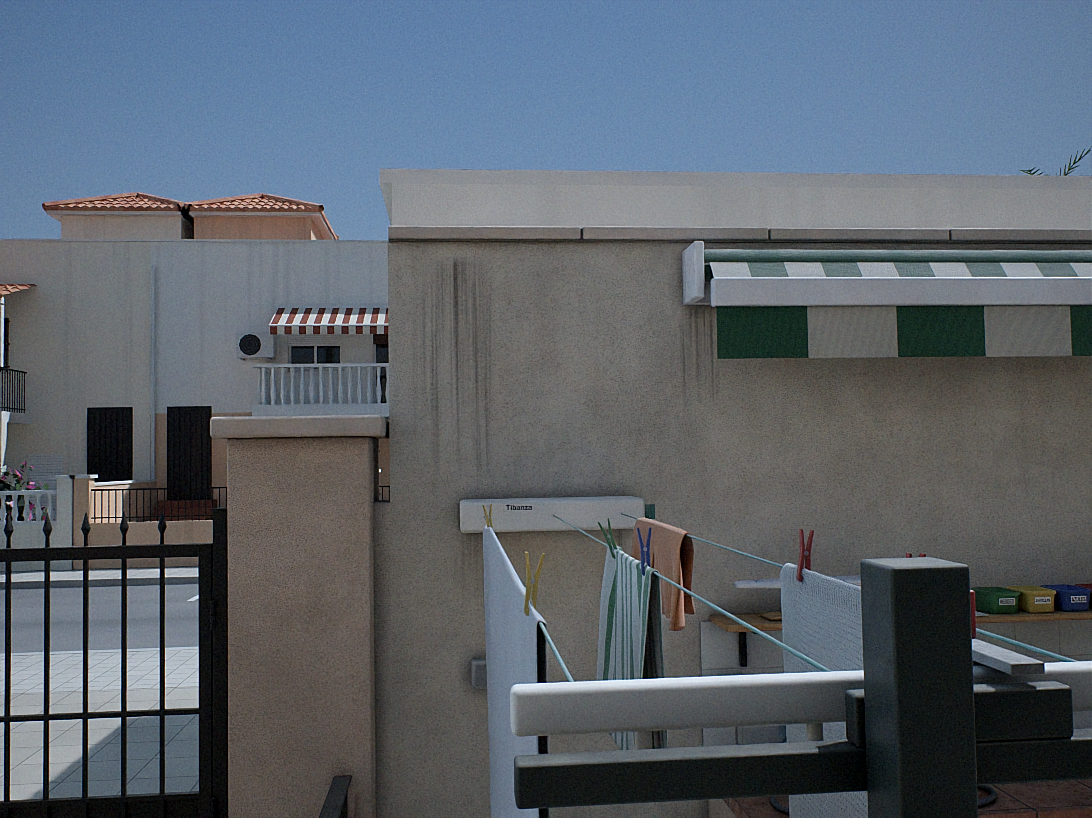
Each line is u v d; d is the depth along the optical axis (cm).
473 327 311.9
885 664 61.7
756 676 69.6
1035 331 307.2
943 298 303.4
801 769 64.7
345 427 287.9
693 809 311.5
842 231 322.5
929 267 310.0
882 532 321.7
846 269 306.7
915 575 60.8
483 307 312.5
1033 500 327.2
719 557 316.1
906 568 60.8
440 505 308.3
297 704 286.8
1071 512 328.2
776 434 319.8
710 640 313.7
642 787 63.7
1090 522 328.7
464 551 308.4
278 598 287.7
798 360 321.6
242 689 285.5
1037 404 328.9
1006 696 66.3
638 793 63.6
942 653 60.7
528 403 312.5
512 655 144.6
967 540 324.3
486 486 310.0
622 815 309.2
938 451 324.8
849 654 124.3
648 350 317.0
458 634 307.0
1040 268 313.3
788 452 319.9
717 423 318.1
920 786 60.2
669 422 316.6
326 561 289.5
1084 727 324.3
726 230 318.8
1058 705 66.6
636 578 157.6
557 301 314.9
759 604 316.6
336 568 289.7
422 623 306.1
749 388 319.6
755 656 314.9
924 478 323.9
